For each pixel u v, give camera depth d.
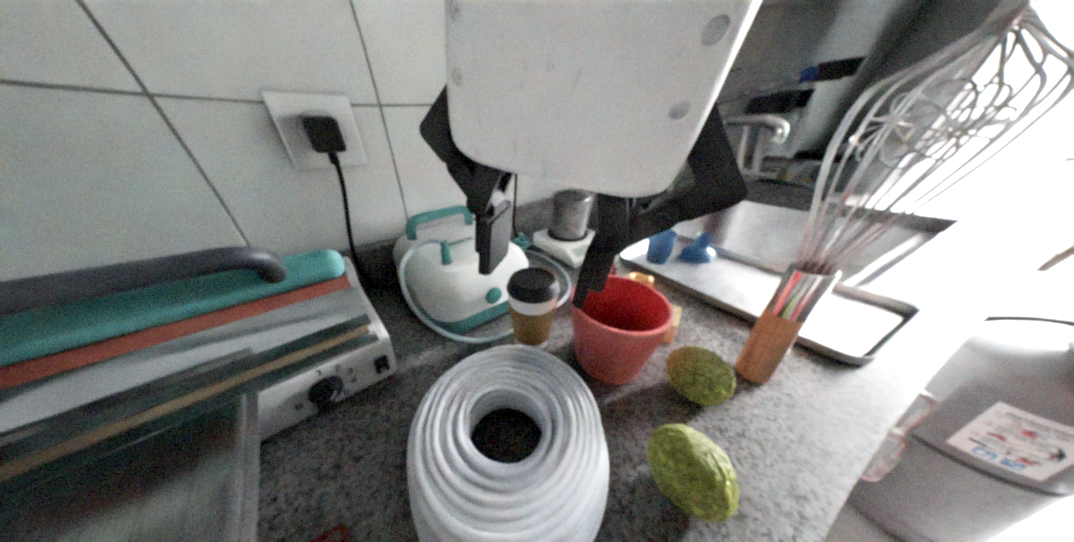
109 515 0.237
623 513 0.278
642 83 0.106
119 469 0.258
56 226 0.376
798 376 0.397
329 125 0.418
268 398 0.310
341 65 0.429
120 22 0.347
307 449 0.326
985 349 0.866
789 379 0.393
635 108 0.110
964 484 0.952
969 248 0.640
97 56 0.348
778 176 1.267
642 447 0.319
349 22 0.420
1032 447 0.862
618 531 0.269
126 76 0.358
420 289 0.426
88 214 0.381
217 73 0.381
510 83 0.121
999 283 0.556
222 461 0.254
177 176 0.396
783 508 0.290
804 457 0.324
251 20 0.380
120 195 0.384
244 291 0.282
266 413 0.316
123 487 0.249
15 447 0.281
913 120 0.812
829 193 0.283
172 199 0.402
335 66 0.426
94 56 0.347
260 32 0.386
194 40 0.368
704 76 0.102
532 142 0.129
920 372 0.413
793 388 0.383
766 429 0.342
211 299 0.274
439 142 0.166
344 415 0.351
